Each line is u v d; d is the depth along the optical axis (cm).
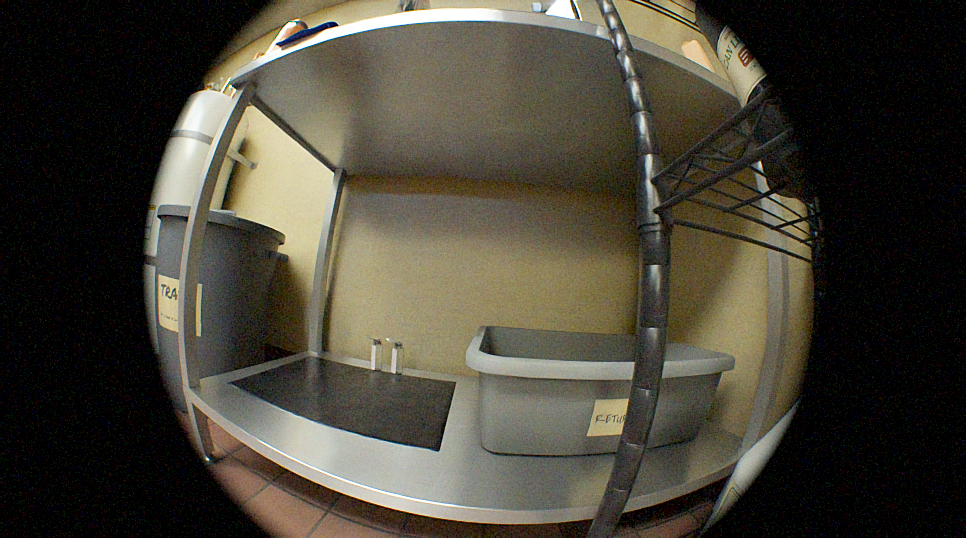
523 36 30.2
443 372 80.2
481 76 40.4
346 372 63.0
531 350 68.1
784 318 24.5
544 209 85.6
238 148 82.2
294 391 43.4
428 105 49.6
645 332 17.4
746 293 38.4
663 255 17.3
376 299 83.1
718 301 47.4
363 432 36.2
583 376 32.4
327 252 79.2
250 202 88.6
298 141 59.7
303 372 55.0
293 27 32.5
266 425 28.2
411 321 82.1
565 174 75.8
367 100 47.0
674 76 29.7
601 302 81.9
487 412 35.8
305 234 86.1
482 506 23.3
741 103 12.7
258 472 30.8
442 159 74.4
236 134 75.1
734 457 23.1
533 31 29.0
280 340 81.8
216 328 43.5
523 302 82.3
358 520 30.2
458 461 32.9
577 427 34.4
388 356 81.0
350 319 82.4
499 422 35.2
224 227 44.9
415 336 81.6
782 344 24.0
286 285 84.1
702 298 53.5
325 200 87.4
